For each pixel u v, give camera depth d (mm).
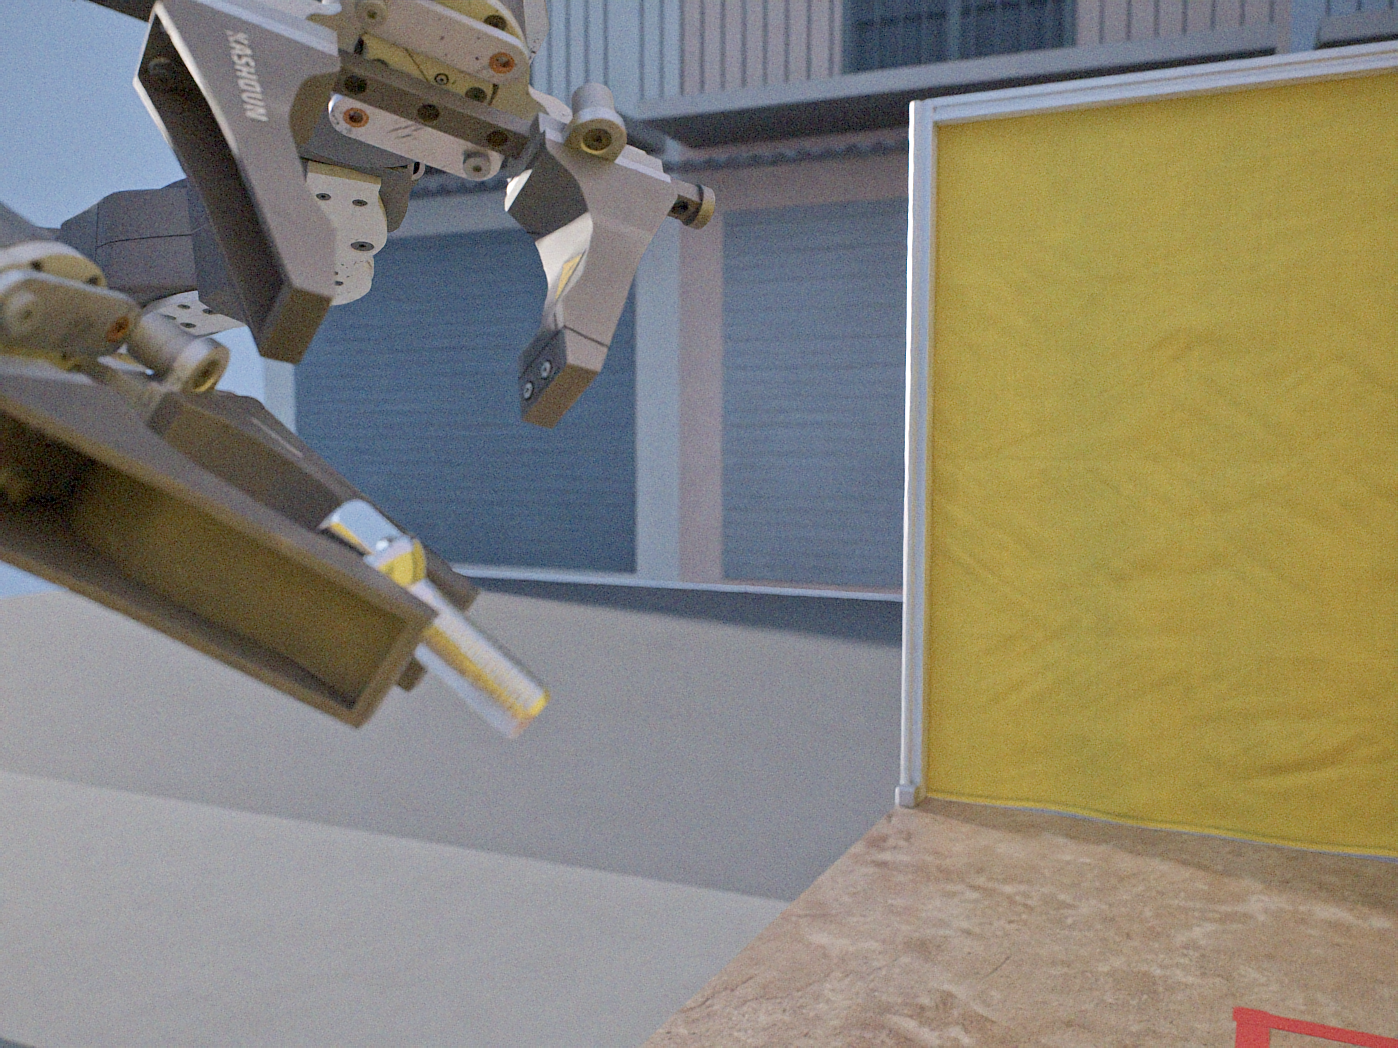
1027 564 1113
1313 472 996
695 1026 713
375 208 495
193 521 216
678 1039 697
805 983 768
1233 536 1027
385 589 218
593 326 294
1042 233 1086
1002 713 1128
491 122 325
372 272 562
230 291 570
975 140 1103
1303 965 794
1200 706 1050
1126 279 1049
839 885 934
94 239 591
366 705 221
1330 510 994
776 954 811
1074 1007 736
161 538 216
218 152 287
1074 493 1088
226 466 262
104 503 217
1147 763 1068
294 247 255
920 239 1108
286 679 216
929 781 1159
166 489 201
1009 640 1122
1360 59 941
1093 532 1080
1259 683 1024
